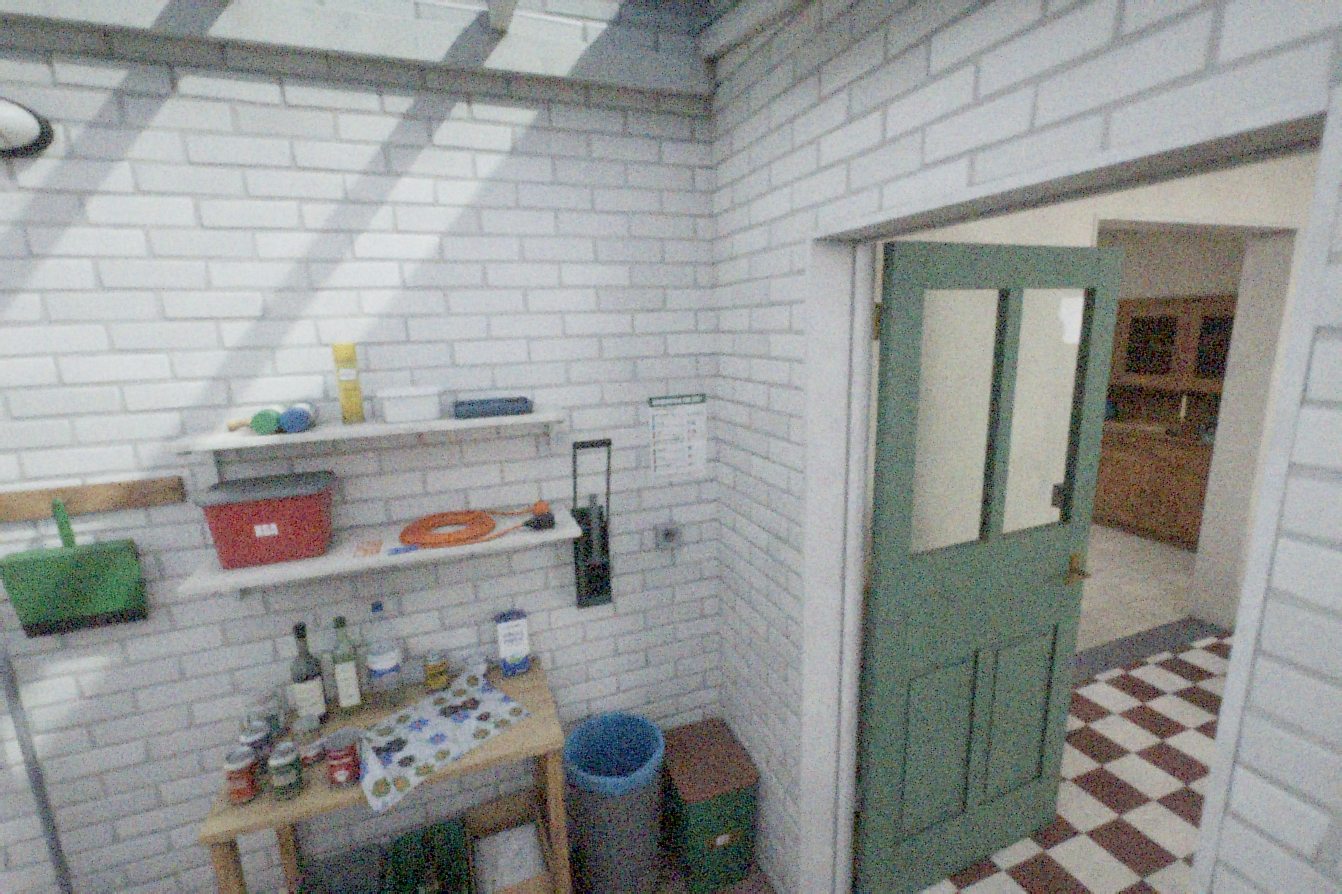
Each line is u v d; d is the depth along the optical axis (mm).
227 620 1655
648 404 1984
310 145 1526
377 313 1650
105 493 1489
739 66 1693
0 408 1405
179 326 1498
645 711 2193
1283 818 696
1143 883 2001
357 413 1561
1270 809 706
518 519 1756
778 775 1899
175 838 1705
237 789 1383
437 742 1584
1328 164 607
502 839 1936
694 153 1885
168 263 1467
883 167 1200
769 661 1876
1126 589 4115
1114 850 2127
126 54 1372
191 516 1580
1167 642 3444
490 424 1594
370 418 1668
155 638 1599
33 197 1360
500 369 1793
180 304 1489
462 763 1510
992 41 946
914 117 1111
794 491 1635
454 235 1685
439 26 1541
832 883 1886
